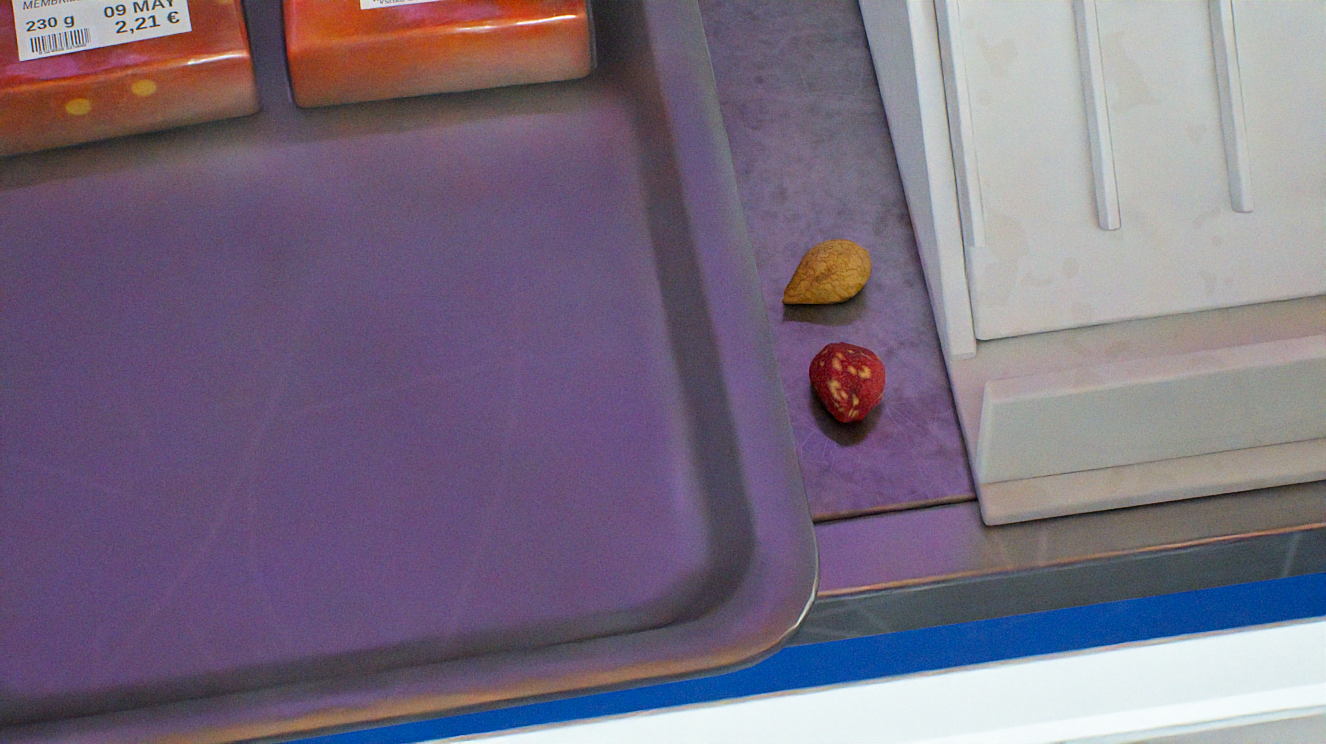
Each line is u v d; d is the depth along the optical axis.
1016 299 0.873
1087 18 0.856
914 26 0.869
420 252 0.912
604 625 0.839
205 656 0.838
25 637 0.842
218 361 0.892
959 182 0.870
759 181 0.928
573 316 0.898
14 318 0.902
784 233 0.917
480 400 0.882
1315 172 0.876
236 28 0.922
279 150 0.935
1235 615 1.109
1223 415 0.843
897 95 0.910
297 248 0.914
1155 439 0.848
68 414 0.883
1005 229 0.871
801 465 0.872
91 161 0.934
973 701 0.188
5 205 0.926
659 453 0.870
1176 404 0.835
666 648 0.805
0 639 0.842
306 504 0.864
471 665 0.804
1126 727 0.188
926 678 0.189
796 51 0.956
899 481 0.868
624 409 0.879
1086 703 0.188
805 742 0.187
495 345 0.893
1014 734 0.187
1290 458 0.859
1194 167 0.874
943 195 0.873
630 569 0.850
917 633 1.085
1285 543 0.859
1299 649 0.189
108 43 0.918
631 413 0.878
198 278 0.909
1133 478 0.857
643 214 0.914
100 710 0.828
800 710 0.188
